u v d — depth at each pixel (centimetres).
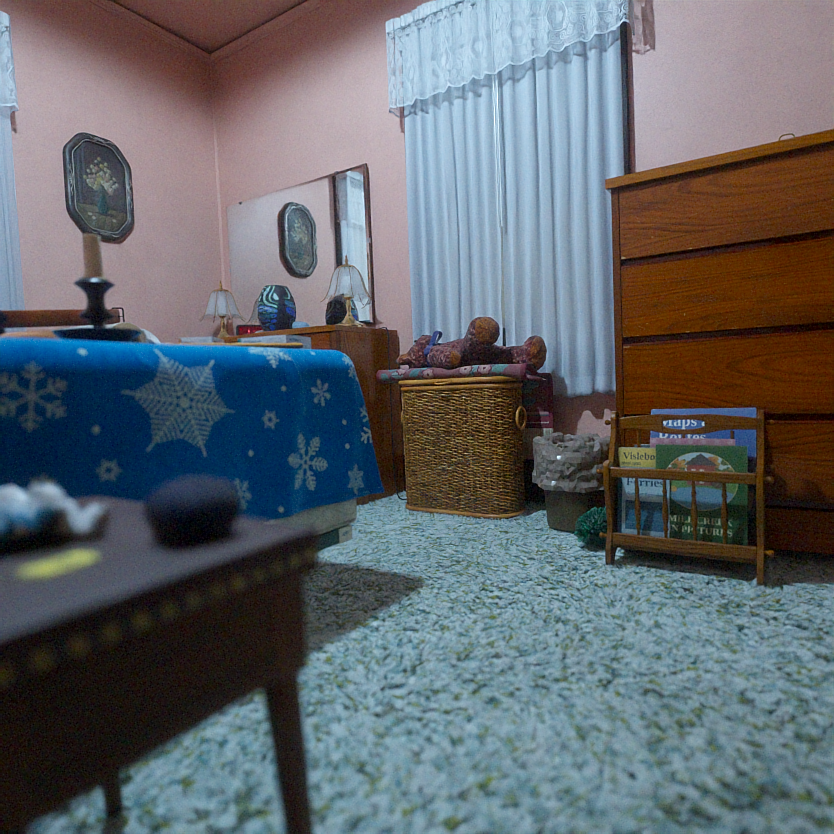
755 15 191.0
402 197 273.6
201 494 47.0
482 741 86.7
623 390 178.2
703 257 162.9
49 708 33.7
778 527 157.6
